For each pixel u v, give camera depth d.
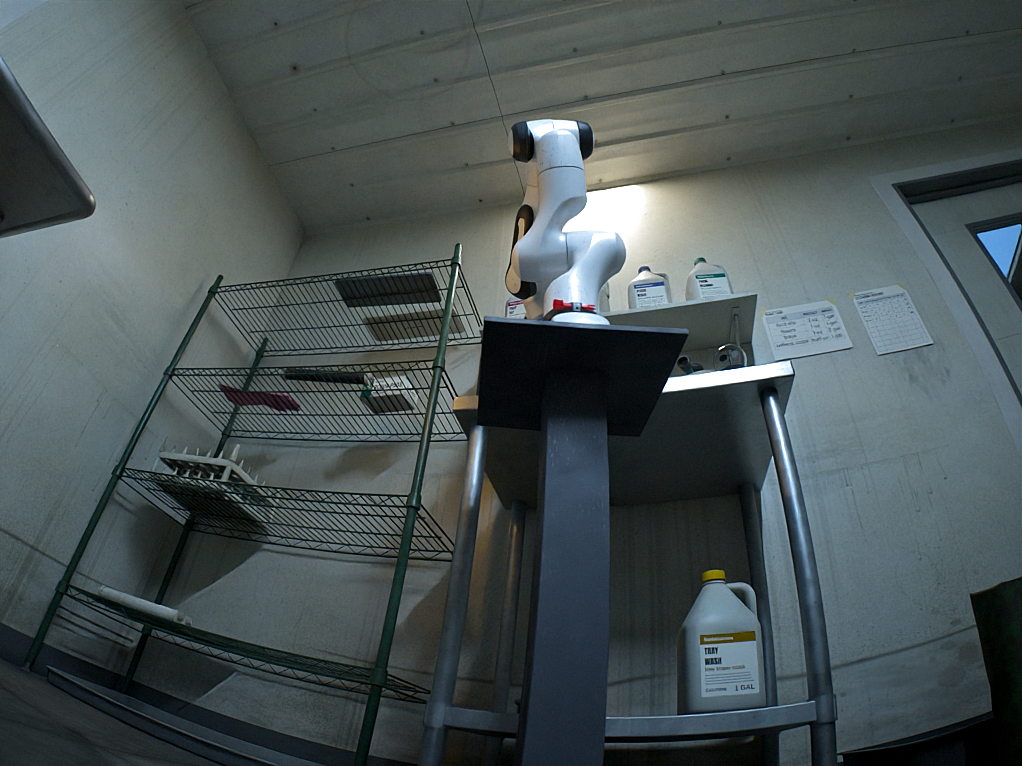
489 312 2.278
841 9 1.860
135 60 2.129
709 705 0.673
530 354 0.940
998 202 1.703
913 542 1.006
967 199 1.798
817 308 1.690
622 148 2.502
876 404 1.346
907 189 1.903
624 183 2.595
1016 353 1.263
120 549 1.622
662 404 1.119
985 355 1.249
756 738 0.839
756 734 0.778
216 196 2.510
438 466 1.799
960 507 0.996
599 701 0.536
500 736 0.955
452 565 1.000
